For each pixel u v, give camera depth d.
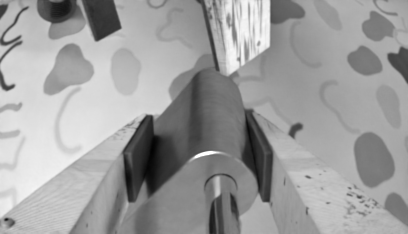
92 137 0.213
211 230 0.060
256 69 0.250
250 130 0.090
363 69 0.259
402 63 0.269
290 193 0.053
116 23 0.111
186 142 0.076
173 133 0.087
